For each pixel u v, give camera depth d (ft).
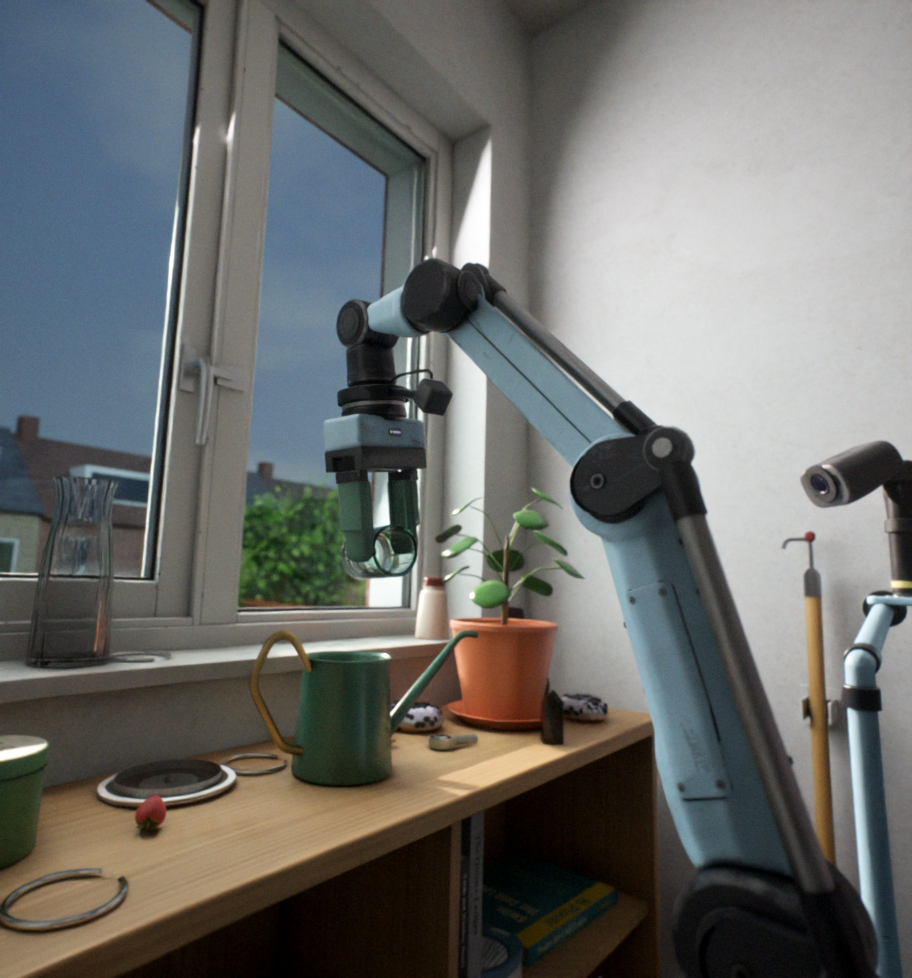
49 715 2.159
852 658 1.564
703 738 1.140
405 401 2.091
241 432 3.207
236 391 3.199
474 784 2.262
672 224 4.221
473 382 4.398
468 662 3.186
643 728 3.344
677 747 1.167
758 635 3.587
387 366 2.036
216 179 3.248
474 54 4.488
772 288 3.779
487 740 2.888
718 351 3.928
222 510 3.095
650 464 1.170
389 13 3.793
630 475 1.235
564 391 1.582
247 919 2.588
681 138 4.260
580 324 4.560
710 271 4.023
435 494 4.366
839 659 3.337
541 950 2.898
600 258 4.526
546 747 2.800
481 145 4.631
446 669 3.810
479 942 2.487
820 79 3.771
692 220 4.139
